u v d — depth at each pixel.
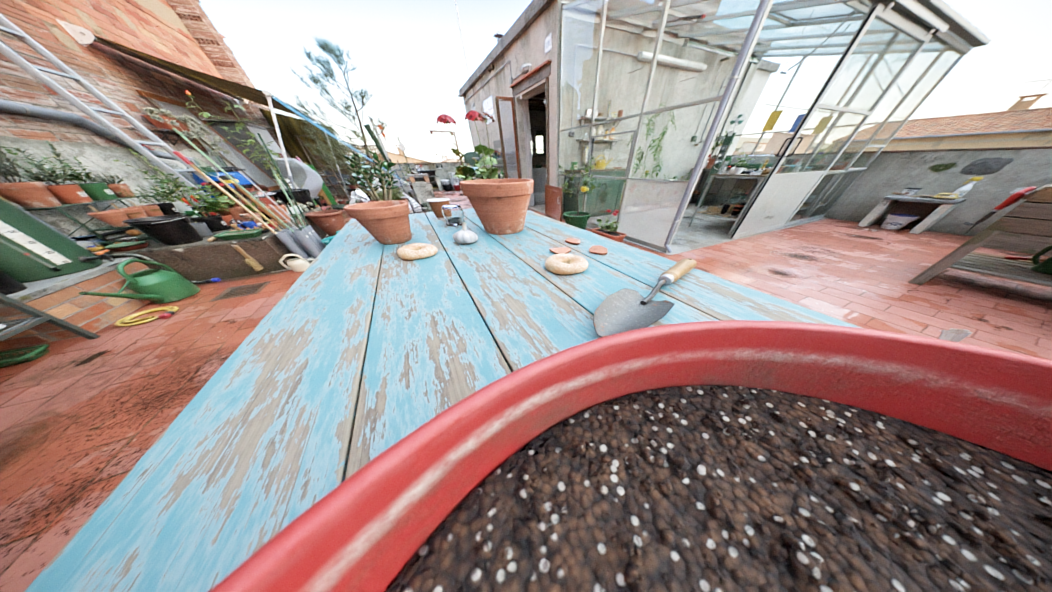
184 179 2.290
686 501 0.091
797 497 0.090
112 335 1.282
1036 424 0.093
